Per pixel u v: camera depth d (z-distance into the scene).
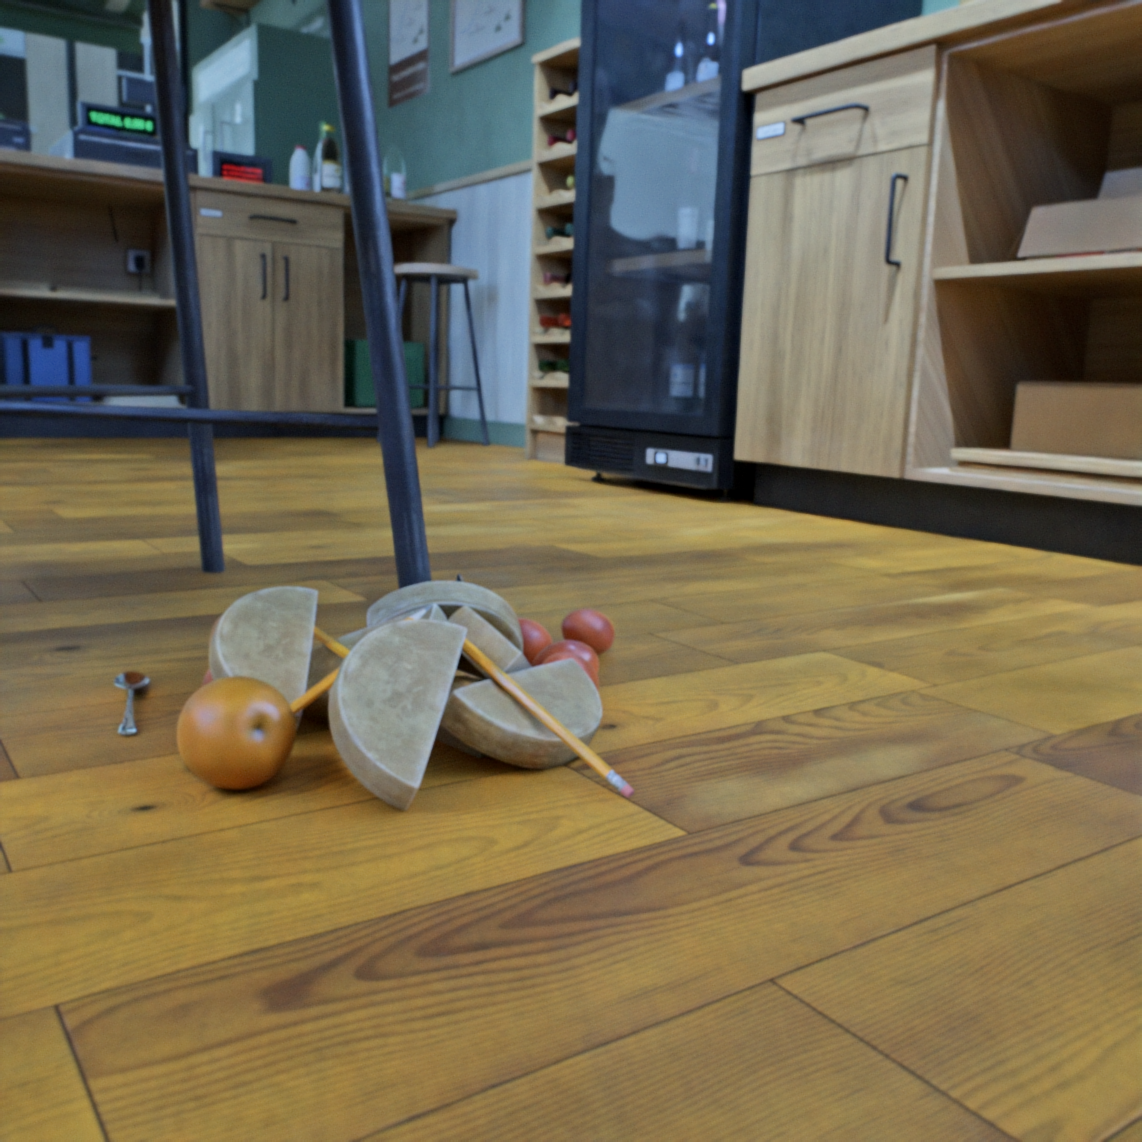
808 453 2.209
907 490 2.095
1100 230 1.830
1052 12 1.735
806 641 1.137
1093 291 2.105
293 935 0.509
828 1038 0.443
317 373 4.199
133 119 3.962
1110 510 1.768
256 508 2.062
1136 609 1.373
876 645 1.130
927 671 1.032
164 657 0.986
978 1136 0.388
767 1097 0.405
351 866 0.582
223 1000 0.455
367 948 0.500
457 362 4.503
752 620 1.229
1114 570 1.680
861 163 2.048
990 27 1.817
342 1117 0.386
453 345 4.521
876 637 1.167
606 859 0.602
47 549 1.531
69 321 4.206
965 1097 0.409
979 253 2.040
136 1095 0.394
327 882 0.563
